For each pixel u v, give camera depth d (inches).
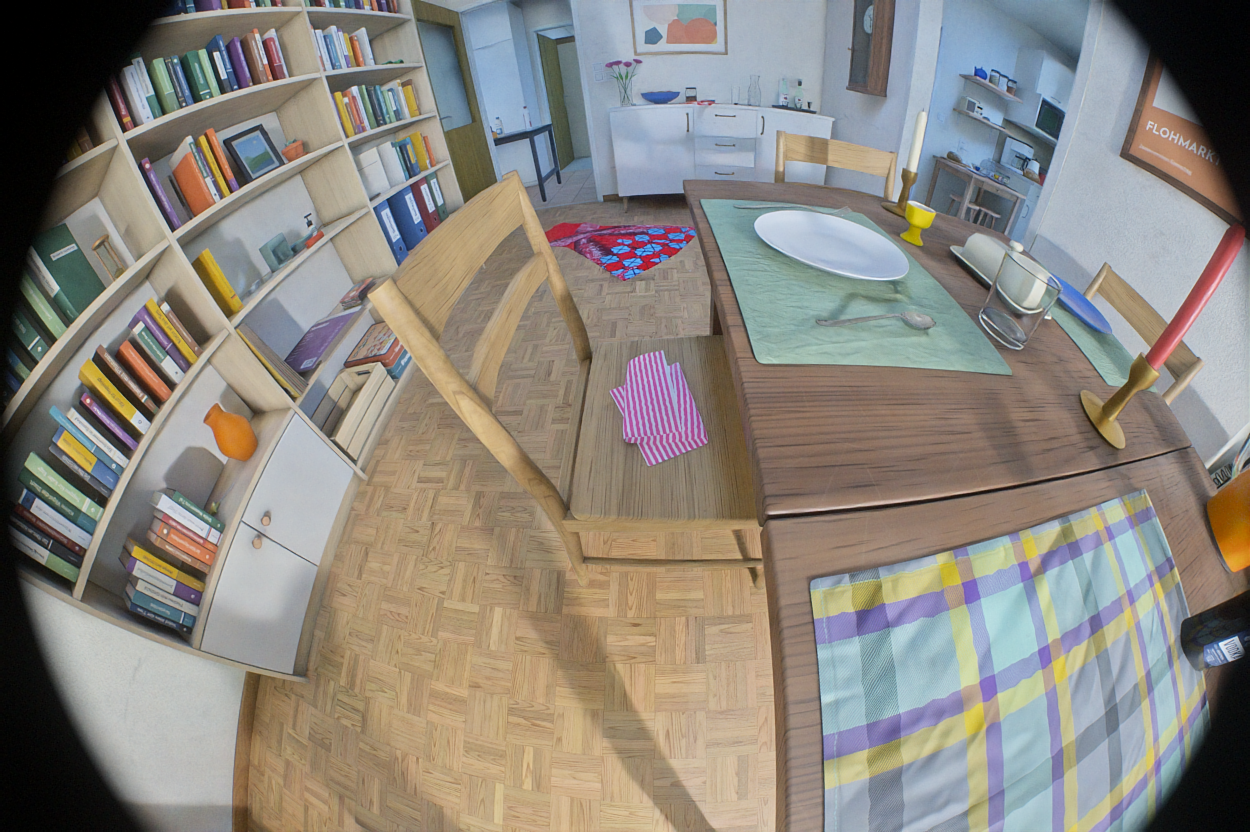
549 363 56.14
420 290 10.88
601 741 25.27
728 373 26.22
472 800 20.71
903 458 7.90
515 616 33.15
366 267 48.21
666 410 23.49
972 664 4.57
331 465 37.72
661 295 65.84
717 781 22.10
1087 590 4.38
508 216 17.98
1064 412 8.08
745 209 18.57
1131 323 12.37
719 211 18.34
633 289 67.95
